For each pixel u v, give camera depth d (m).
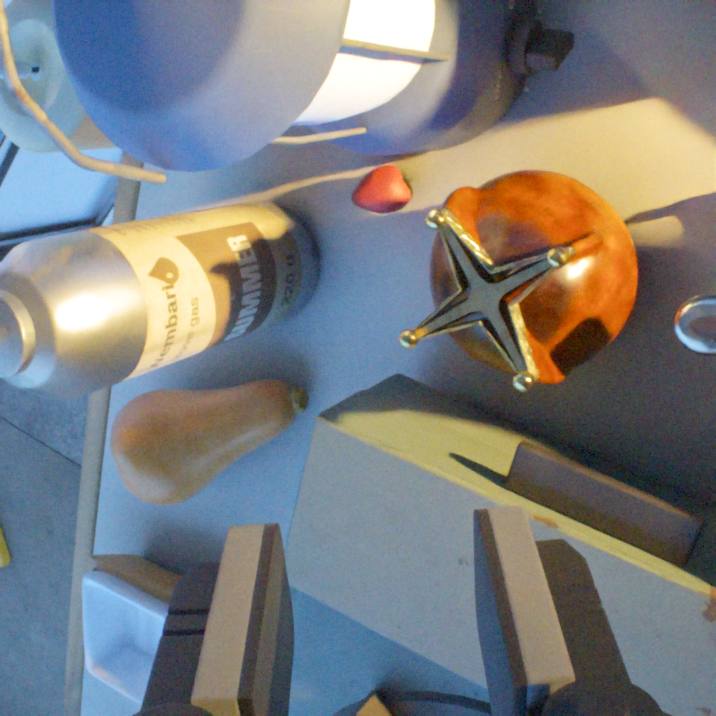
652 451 0.412
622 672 0.094
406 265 0.452
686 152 0.373
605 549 0.333
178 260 0.380
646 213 0.388
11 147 0.720
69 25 0.260
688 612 0.322
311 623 0.437
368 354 0.475
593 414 0.423
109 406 0.581
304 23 0.236
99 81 0.259
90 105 0.272
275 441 0.520
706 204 0.374
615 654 0.096
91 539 0.624
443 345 0.453
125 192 0.530
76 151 0.241
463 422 0.415
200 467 0.490
